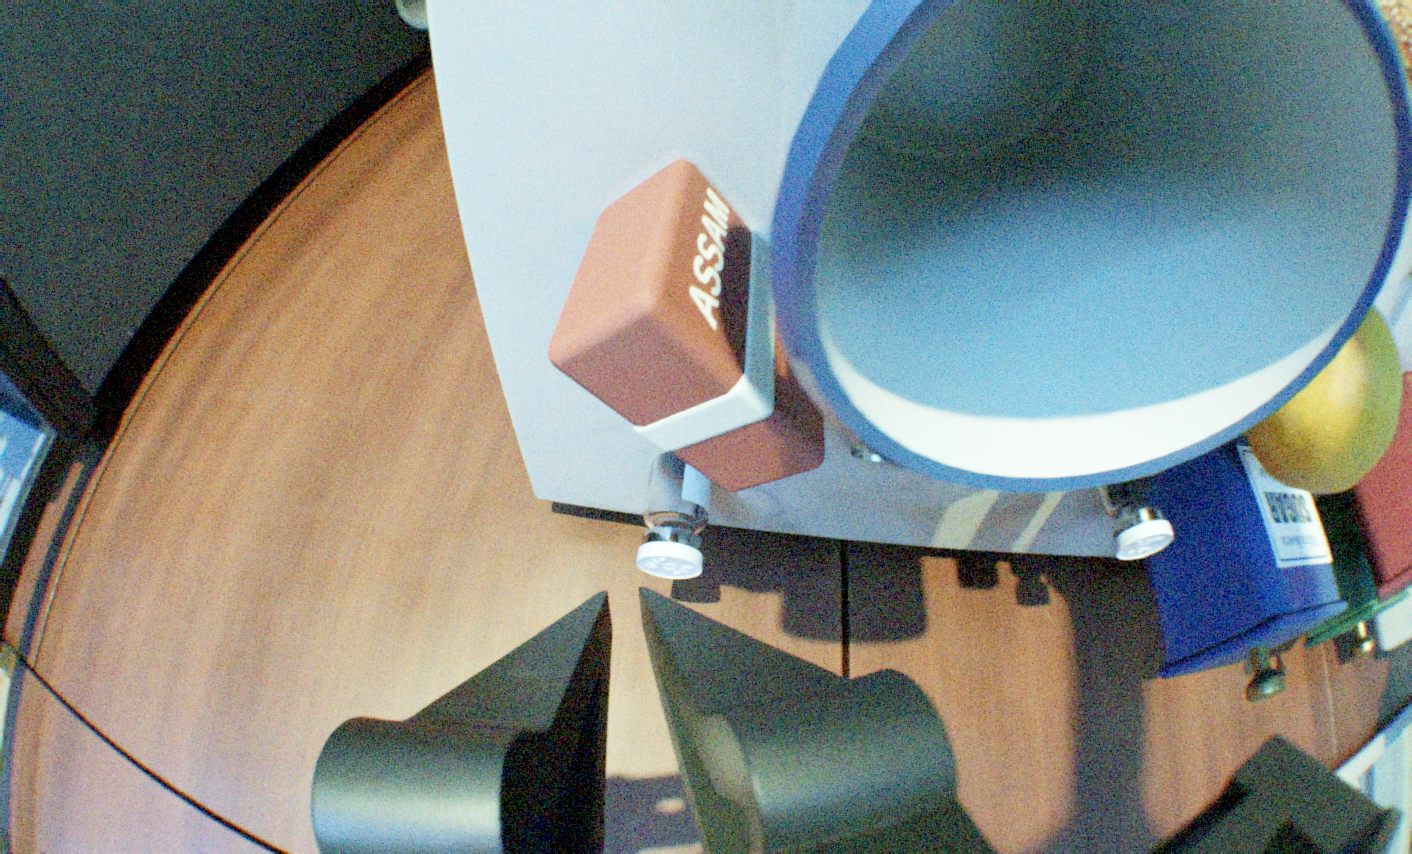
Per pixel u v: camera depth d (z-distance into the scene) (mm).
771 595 314
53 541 227
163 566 252
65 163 184
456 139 128
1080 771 253
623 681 275
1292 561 141
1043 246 91
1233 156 51
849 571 327
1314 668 286
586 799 71
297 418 338
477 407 365
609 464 261
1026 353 81
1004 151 109
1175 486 207
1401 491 121
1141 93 71
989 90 100
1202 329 61
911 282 87
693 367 108
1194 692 283
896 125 112
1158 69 63
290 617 259
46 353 206
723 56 108
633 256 108
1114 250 79
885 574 328
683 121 123
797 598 314
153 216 301
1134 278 74
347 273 429
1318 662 290
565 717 63
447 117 122
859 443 64
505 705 61
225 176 381
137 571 243
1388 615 215
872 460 220
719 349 108
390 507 313
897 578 327
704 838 68
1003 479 69
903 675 50
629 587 307
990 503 263
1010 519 276
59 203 191
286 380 355
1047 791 247
